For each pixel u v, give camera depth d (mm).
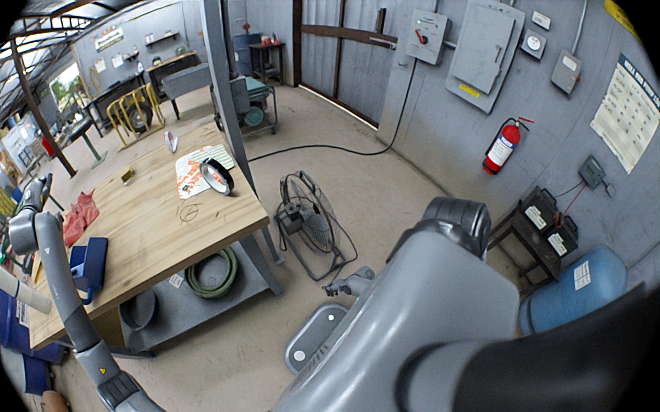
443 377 63
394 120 1884
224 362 841
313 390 105
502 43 616
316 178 1764
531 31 428
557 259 744
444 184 1720
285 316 1060
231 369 821
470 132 1269
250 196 500
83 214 407
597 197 459
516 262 1244
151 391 585
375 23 1436
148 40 2161
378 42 1614
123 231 399
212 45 320
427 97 1444
